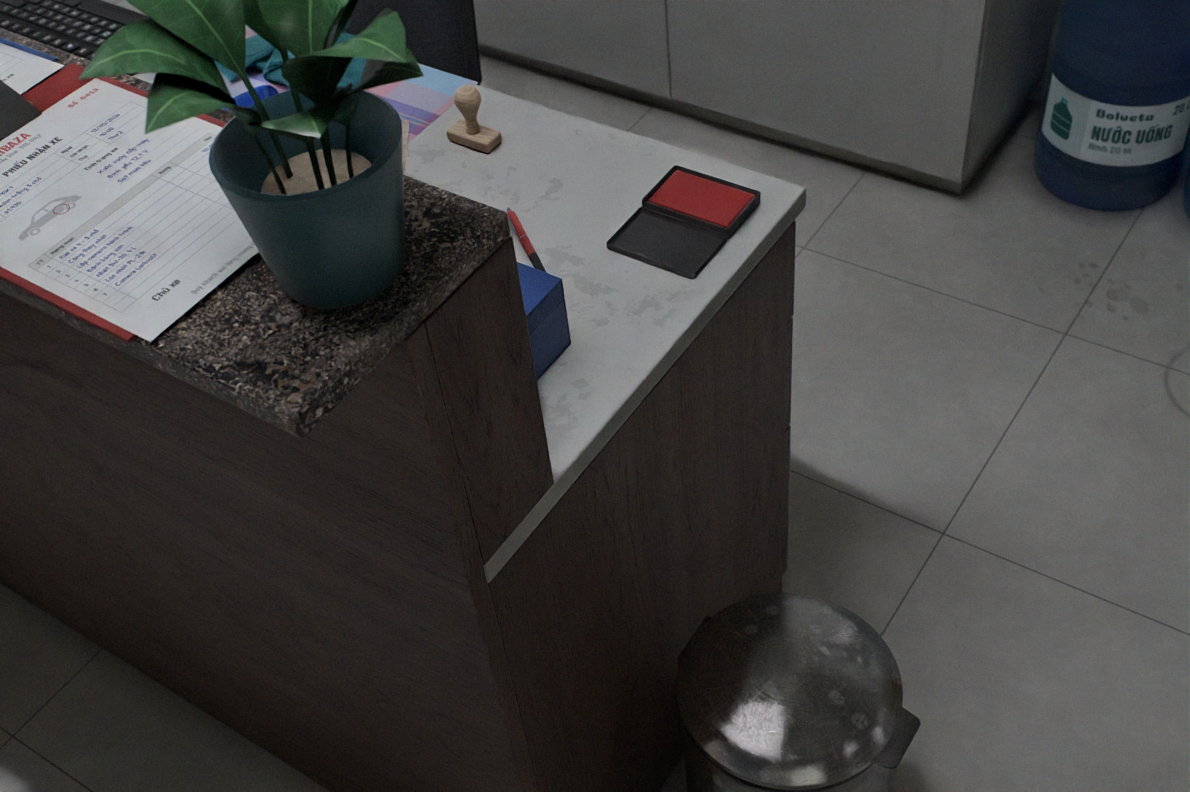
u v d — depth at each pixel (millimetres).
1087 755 1832
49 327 1346
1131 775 1808
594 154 1590
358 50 803
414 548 1199
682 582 1633
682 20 2678
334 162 955
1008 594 2017
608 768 1648
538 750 1445
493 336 1069
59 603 2067
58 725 2012
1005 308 2425
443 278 983
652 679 1667
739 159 2791
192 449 1344
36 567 2001
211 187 1069
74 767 1961
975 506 2133
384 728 1577
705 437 1527
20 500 1814
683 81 2780
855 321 2438
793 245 1547
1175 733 1843
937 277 2497
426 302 976
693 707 1514
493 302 1052
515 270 1062
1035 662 1935
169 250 1019
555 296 1314
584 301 1418
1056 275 2471
